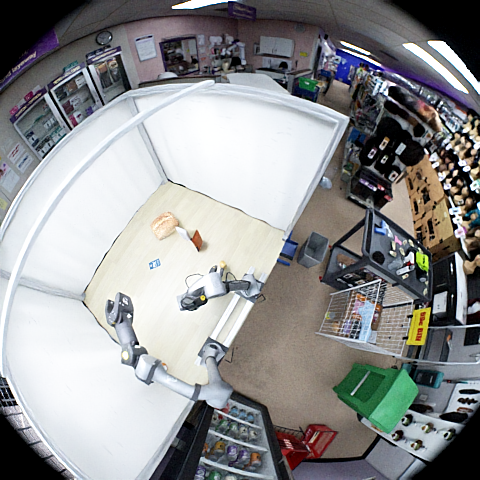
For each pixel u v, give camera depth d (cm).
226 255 104.9
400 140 111.5
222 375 134.8
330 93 469.5
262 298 165.8
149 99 59.8
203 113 58.8
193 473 21.8
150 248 106.9
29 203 37.3
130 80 149.9
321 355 139.8
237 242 108.3
